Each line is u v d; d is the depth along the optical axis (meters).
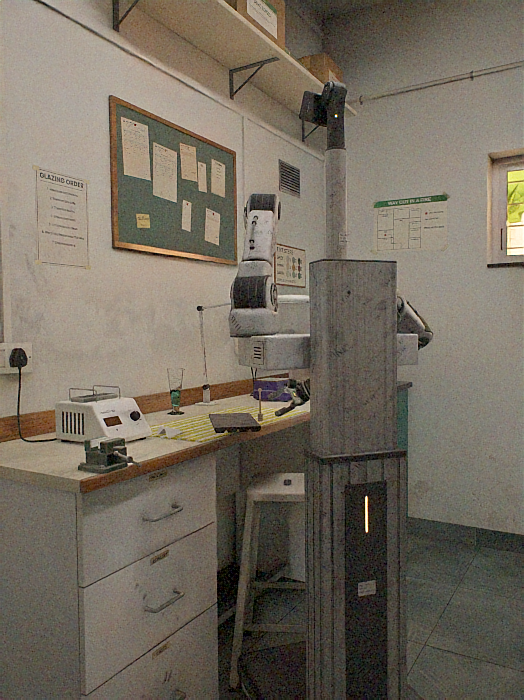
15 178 1.703
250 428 1.742
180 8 2.135
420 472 3.292
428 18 3.176
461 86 3.101
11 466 1.362
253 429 1.744
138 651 1.408
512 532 3.053
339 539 1.317
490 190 3.125
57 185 1.832
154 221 2.208
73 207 1.888
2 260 1.654
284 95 2.950
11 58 1.688
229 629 2.303
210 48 2.444
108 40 2.008
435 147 3.182
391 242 3.328
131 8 1.999
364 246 3.413
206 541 1.643
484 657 2.090
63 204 1.853
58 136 1.835
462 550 3.081
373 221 3.378
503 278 3.029
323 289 1.305
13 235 1.699
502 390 3.052
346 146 3.447
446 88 3.141
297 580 2.740
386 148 3.323
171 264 2.315
